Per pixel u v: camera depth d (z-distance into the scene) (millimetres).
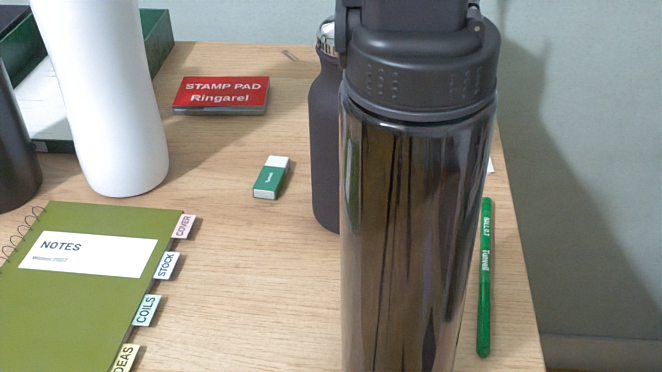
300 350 468
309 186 618
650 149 1005
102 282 512
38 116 714
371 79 281
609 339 1273
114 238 551
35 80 778
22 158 585
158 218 571
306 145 672
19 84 771
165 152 614
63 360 454
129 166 583
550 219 1108
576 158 1028
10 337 470
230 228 572
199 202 601
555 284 1201
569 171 1044
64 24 496
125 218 572
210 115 719
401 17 272
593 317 1245
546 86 955
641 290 1191
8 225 579
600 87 949
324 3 908
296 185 619
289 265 536
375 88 282
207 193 611
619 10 877
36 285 510
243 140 680
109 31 509
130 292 503
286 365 458
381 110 285
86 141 567
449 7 268
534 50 923
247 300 506
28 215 589
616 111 970
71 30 499
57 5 486
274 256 544
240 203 599
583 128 993
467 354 464
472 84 278
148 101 572
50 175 636
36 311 489
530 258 1167
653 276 1167
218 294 512
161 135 603
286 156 657
